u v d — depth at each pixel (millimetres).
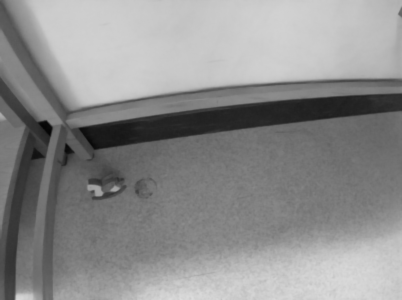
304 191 599
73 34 363
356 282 456
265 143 684
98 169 638
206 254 516
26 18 302
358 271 471
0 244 308
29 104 478
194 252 519
